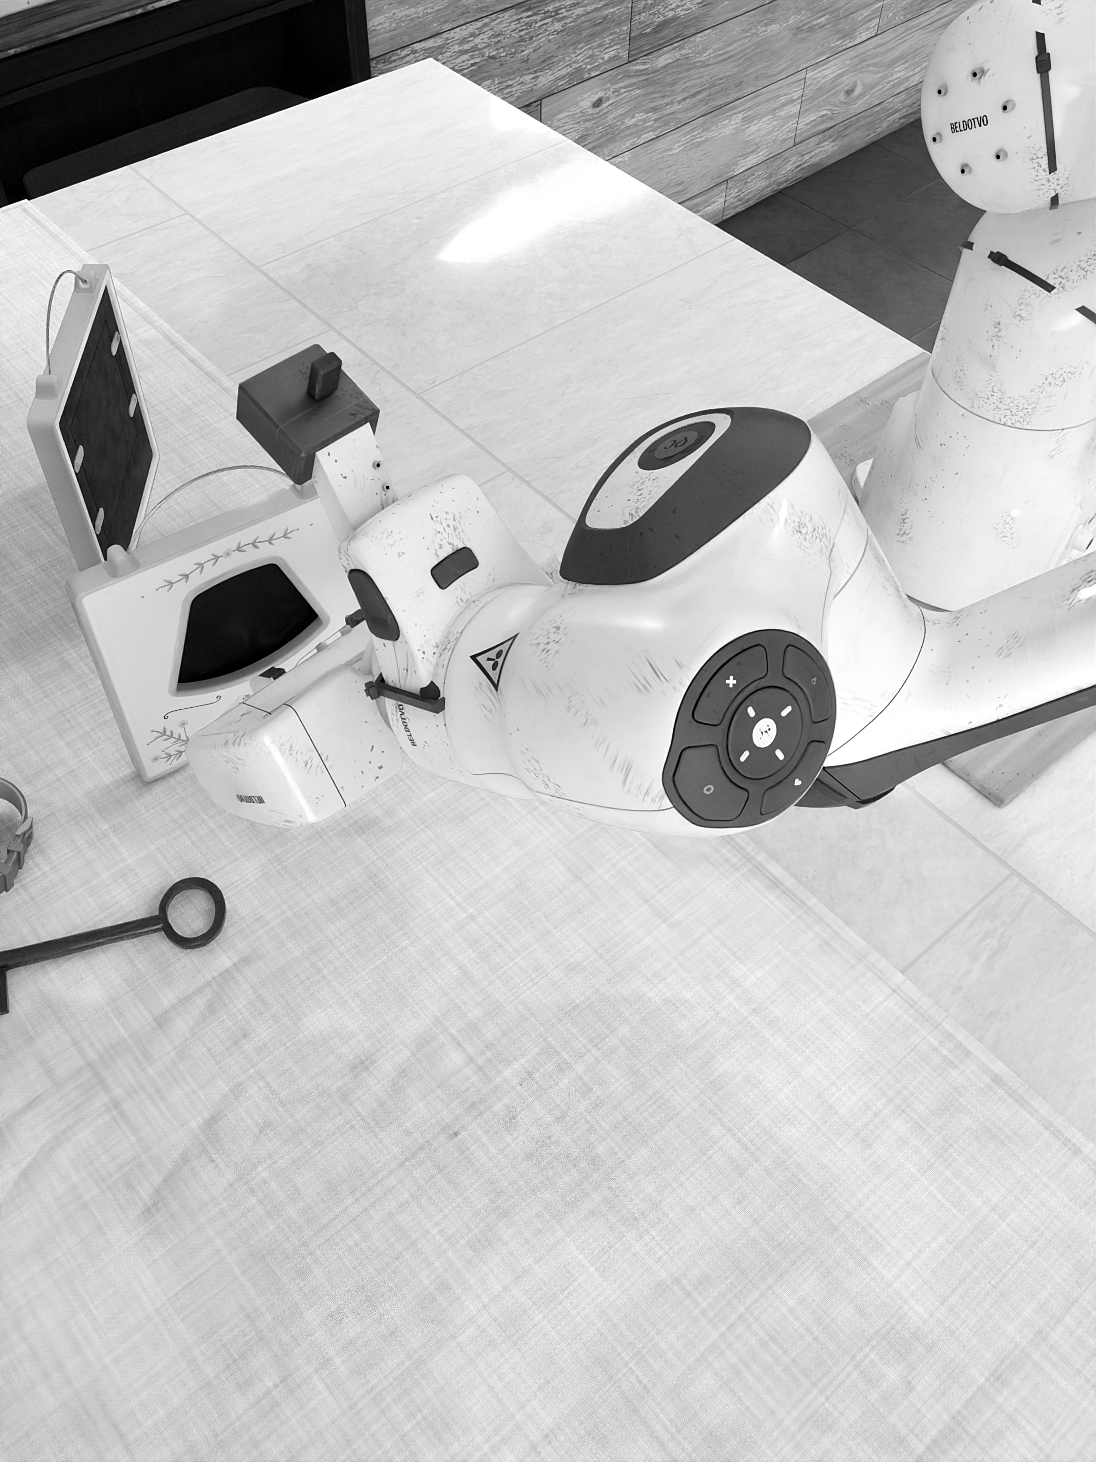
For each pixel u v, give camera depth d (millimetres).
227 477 943
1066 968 707
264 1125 642
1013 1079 665
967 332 746
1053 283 702
